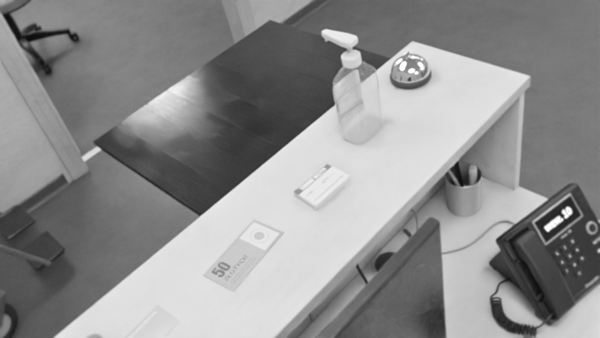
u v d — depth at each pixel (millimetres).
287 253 971
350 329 730
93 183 2889
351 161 1101
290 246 980
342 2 3728
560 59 2899
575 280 1136
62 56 3916
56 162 2839
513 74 1196
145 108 1897
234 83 1905
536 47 3007
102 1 4436
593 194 2265
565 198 1151
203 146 1698
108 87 3518
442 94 1193
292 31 2074
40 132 2728
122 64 3686
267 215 1042
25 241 2679
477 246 1289
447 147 1080
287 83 1848
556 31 3073
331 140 1155
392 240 1344
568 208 1149
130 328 922
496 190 1393
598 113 2578
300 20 3651
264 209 1054
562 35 3038
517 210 1339
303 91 1801
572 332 1108
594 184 2299
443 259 1281
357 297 742
